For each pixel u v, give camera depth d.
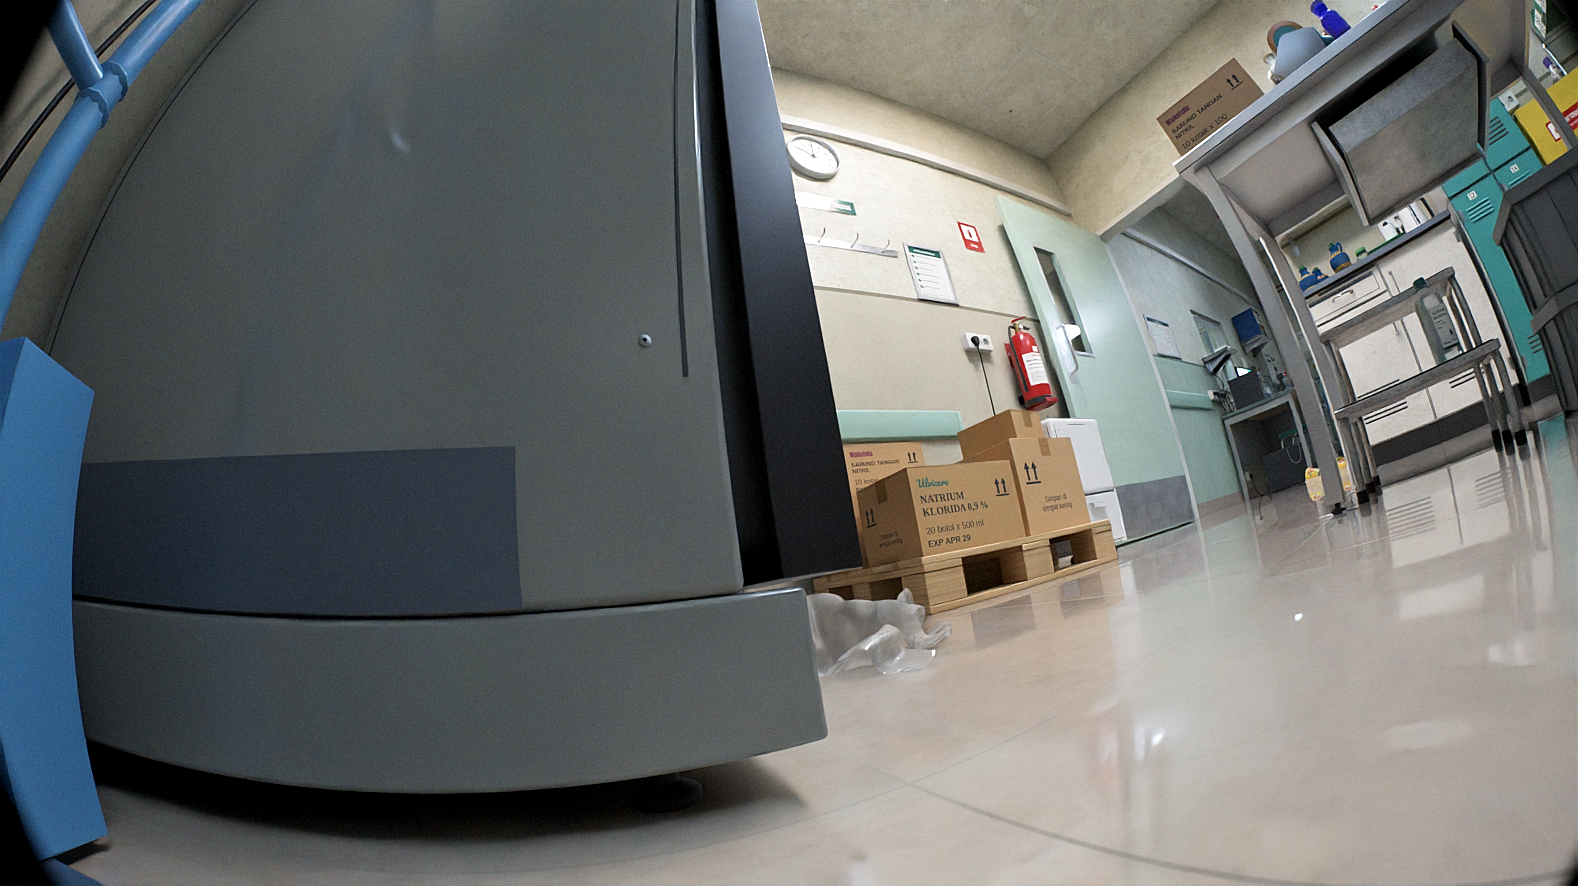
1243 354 4.474
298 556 0.155
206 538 0.131
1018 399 2.464
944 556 1.190
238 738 0.113
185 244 0.144
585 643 0.204
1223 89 0.766
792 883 0.142
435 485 0.194
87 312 0.094
